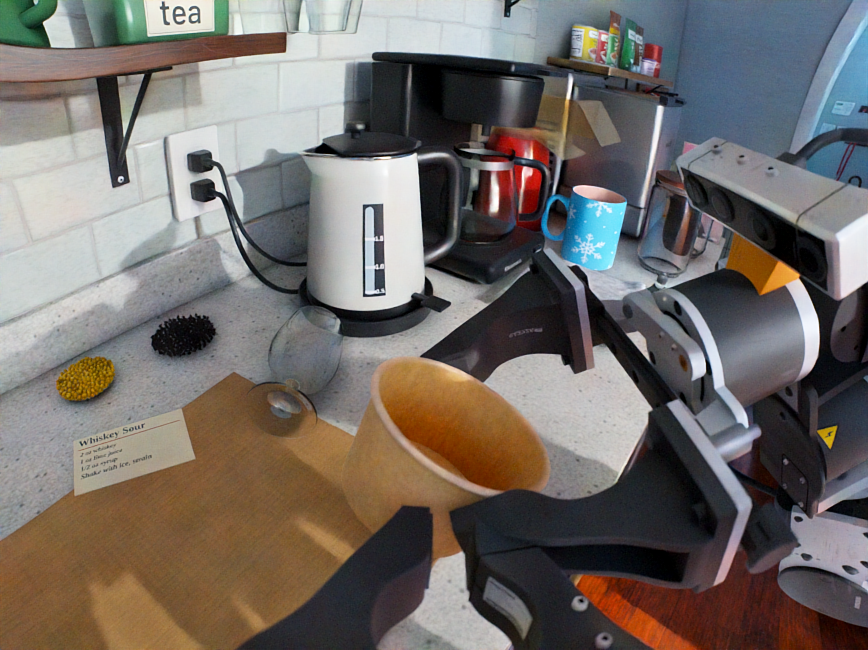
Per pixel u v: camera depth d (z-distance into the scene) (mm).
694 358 141
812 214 112
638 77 1331
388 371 182
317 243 560
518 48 1060
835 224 104
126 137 427
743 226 151
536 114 653
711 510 99
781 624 1046
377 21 703
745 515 97
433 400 208
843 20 1900
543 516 128
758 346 145
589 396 519
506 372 548
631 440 463
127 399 461
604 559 129
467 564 133
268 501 373
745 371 146
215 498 368
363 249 543
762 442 233
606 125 866
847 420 178
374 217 528
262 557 328
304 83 653
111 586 281
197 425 436
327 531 355
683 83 2554
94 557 298
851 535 199
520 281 231
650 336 171
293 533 350
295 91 647
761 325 145
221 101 560
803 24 1995
